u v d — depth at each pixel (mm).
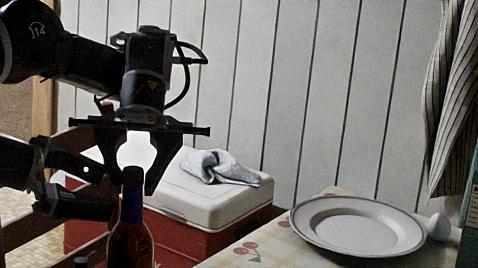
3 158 1103
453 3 2506
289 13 2915
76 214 1114
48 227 1835
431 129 2650
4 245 1733
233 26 3044
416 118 2763
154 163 1192
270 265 1688
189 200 2799
